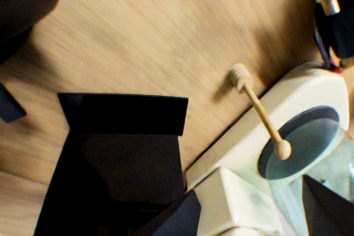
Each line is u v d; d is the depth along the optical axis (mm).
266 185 299
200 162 256
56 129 182
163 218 54
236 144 210
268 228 243
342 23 107
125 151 160
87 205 123
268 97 189
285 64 177
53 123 176
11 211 196
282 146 110
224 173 217
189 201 66
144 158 161
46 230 105
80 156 146
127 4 117
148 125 187
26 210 211
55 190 122
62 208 116
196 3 125
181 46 149
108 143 161
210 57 162
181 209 60
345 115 198
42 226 106
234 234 177
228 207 194
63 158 140
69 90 154
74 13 112
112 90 166
